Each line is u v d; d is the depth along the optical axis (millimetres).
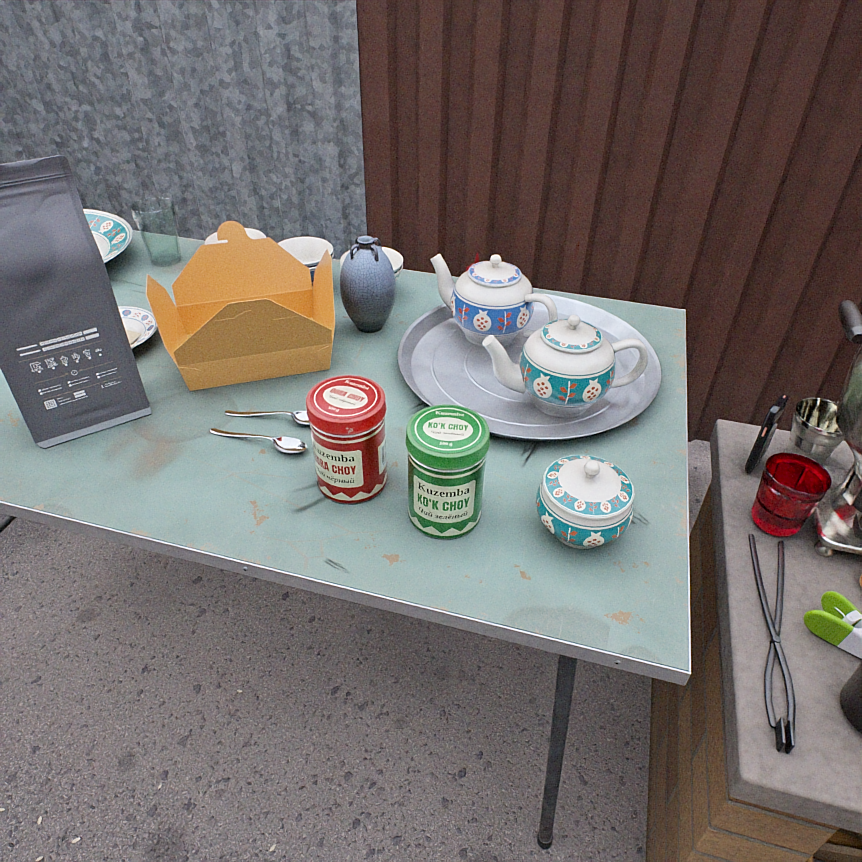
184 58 1635
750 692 782
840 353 1655
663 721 1230
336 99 1600
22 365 786
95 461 835
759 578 902
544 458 851
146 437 871
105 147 1867
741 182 1483
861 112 1331
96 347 821
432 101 1540
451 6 1428
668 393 960
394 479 818
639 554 733
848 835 1188
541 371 858
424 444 677
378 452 757
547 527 720
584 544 703
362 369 996
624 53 1389
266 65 1591
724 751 847
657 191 1536
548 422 901
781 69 1336
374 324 1052
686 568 719
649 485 816
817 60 1299
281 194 1787
